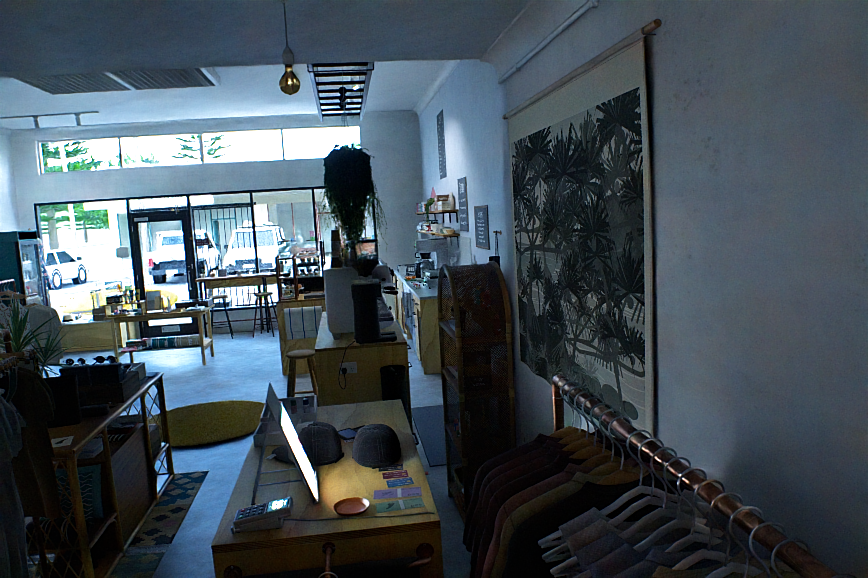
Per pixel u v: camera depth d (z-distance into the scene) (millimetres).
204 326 10414
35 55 2601
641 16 1730
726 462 1482
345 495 1986
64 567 3095
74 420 3322
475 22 2598
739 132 1343
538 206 2731
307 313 7459
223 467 4767
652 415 1819
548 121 2511
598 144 2041
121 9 2148
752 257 1334
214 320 10763
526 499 1302
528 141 2793
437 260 8597
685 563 920
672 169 1638
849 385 1082
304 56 2983
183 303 8496
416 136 10880
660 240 1732
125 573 3302
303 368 7597
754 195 1311
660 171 1702
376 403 2960
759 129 1276
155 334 10640
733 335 1423
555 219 2533
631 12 1786
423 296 7172
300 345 7561
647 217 1767
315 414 2664
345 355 4369
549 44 2492
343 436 2485
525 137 2832
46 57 2646
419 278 8755
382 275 4594
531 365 2979
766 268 1290
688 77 1524
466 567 3240
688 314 1614
